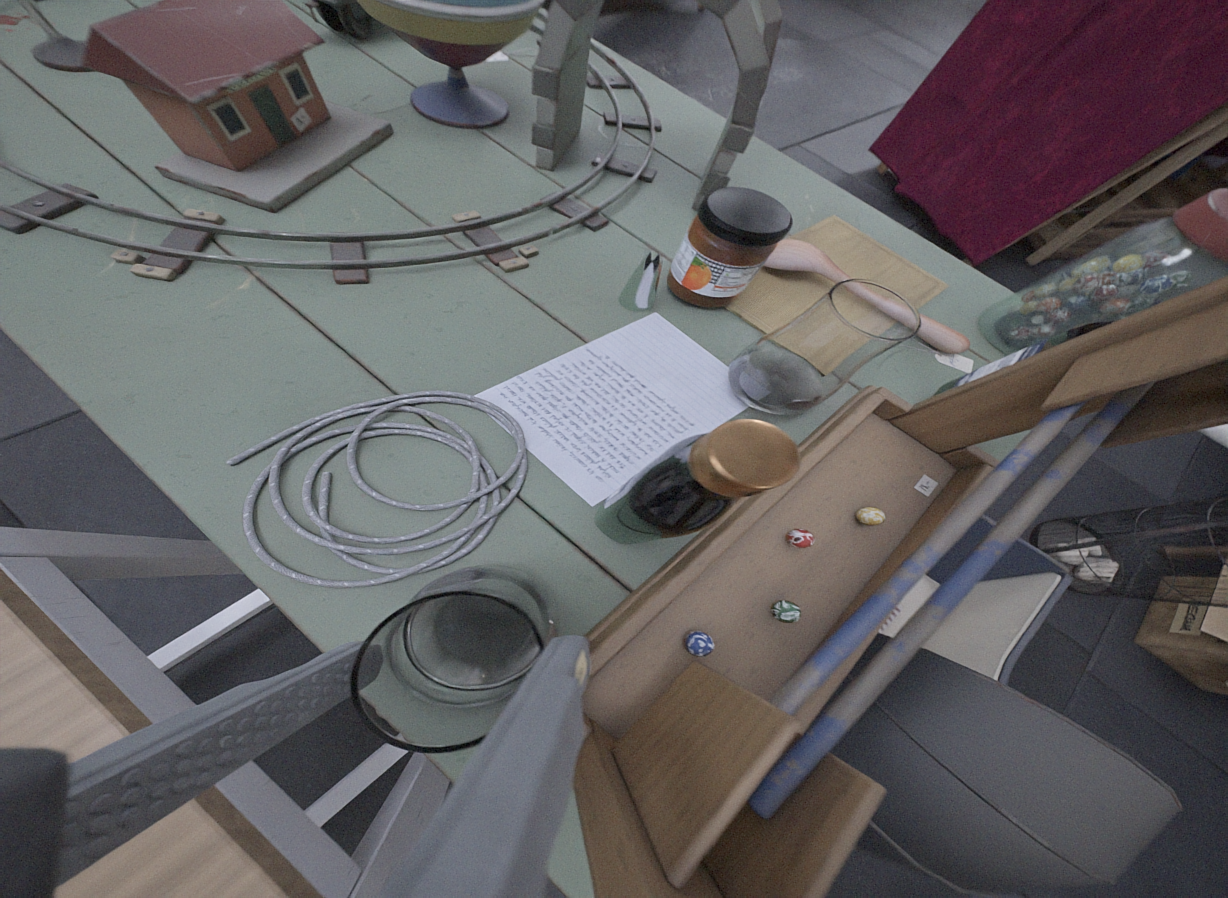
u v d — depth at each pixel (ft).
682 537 0.826
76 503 2.403
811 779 0.415
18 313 0.802
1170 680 3.040
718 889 0.382
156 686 0.758
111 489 2.462
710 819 0.342
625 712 0.646
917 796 1.018
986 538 0.515
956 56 4.150
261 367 0.834
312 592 0.685
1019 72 3.693
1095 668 2.986
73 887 0.570
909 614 2.048
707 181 1.173
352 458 0.771
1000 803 0.940
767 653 0.716
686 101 1.532
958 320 1.250
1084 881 0.961
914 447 0.960
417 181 1.129
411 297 0.965
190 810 0.619
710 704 0.483
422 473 0.797
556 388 0.921
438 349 0.918
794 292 1.168
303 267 0.924
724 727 0.431
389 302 0.949
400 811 0.901
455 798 0.196
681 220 1.239
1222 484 3.990
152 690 0.745
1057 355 0.663
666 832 0.360
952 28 8.153
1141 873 2.482
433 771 1.111
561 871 0.590
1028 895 2.344
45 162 0.960
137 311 0.842
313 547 0.713
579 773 0.504
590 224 1.144
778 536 0.811
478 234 1.057
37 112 1.018
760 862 0.376
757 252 0.901
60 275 0.848
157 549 1.118
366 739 2.168
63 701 0.647
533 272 1.058
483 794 0.195
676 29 6.203
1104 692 2.919
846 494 0.877
